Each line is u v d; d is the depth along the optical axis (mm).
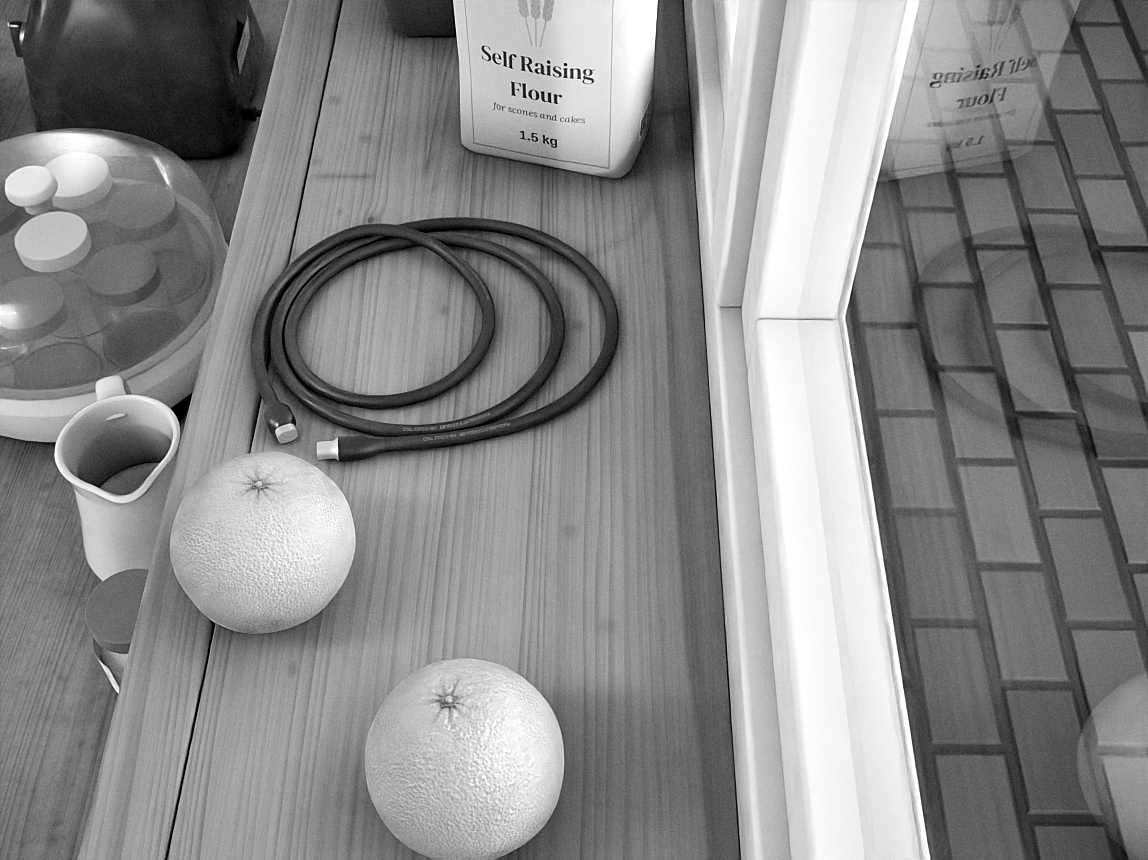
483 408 668
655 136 799
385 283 722
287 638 586
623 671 577
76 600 951
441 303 713
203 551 539
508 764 481
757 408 584
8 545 980
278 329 691
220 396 672
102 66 1167
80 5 1140
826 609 500
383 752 490
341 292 717
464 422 653
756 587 555
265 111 812
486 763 478
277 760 551
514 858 525
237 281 722
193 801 540
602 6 684
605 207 760
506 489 637
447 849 487
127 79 1175
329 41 857
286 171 778
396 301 713
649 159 786
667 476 642
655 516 627
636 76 726
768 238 559
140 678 574
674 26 868
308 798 541
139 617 593
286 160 784
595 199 764
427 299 714
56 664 919
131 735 557
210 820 535
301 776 546
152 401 895
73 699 903
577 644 585
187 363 1024
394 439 643
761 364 577
